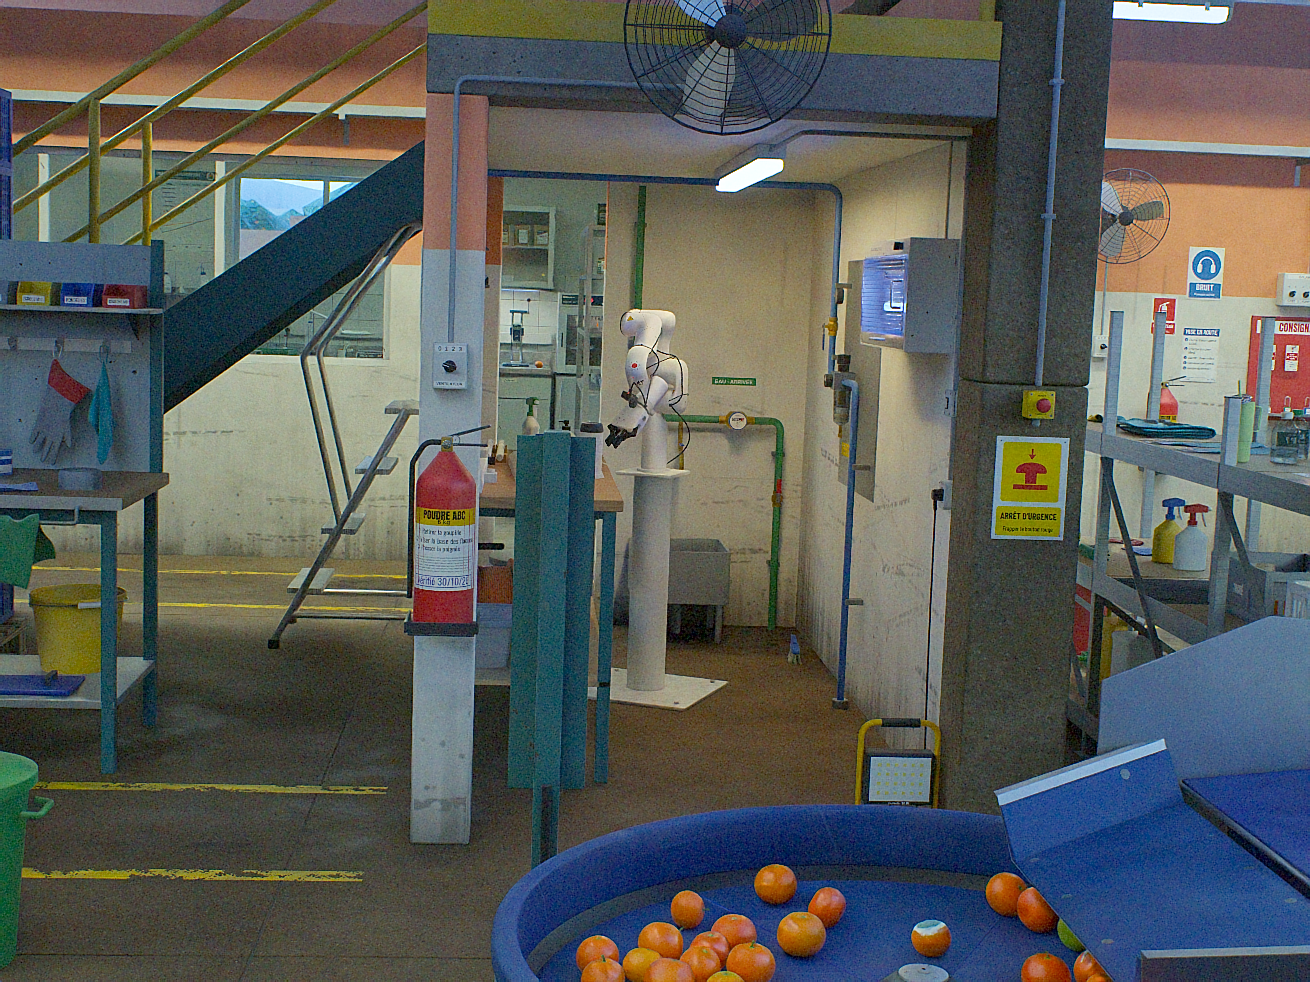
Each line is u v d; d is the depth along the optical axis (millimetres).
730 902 2480
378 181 6836
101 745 5298
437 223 4561
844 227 7100
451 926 4158
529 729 2715
